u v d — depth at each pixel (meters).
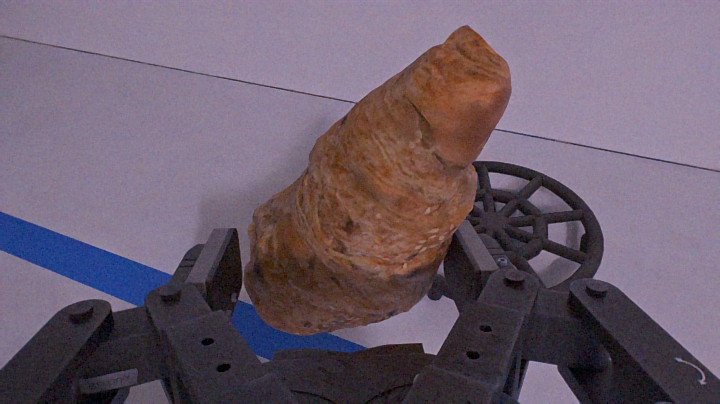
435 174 0.117
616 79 0.411
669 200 0.399
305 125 0.501
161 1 0.550
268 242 0.152
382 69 0.493
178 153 0.473
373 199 0.122
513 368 0.104
